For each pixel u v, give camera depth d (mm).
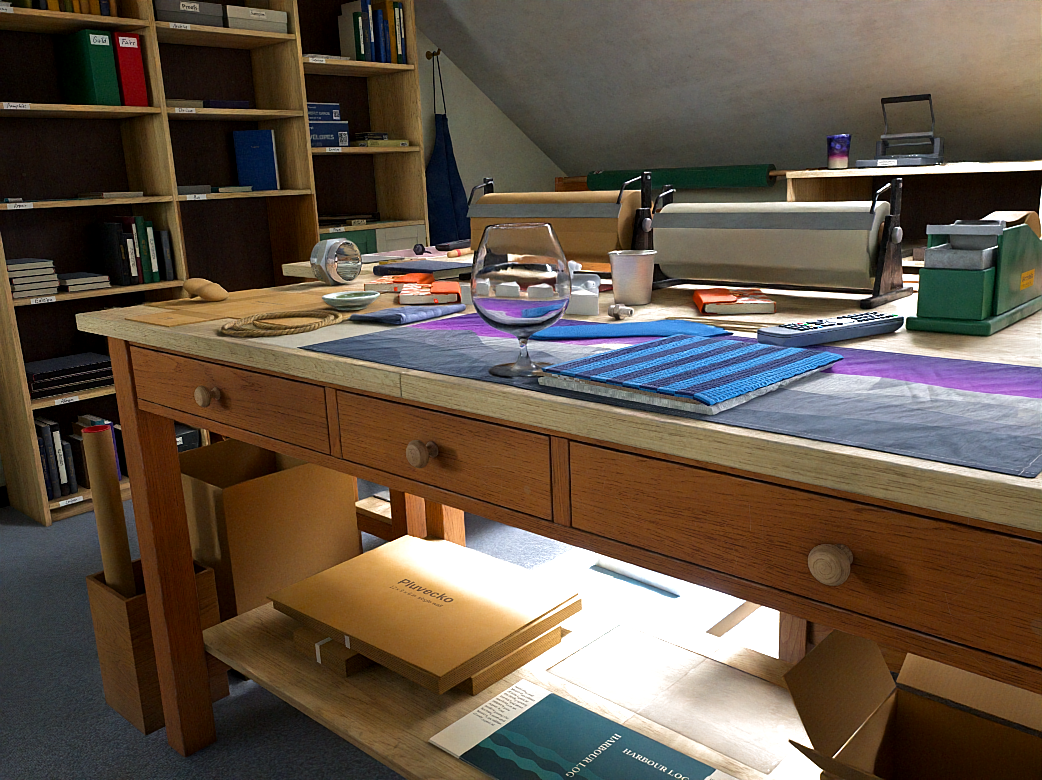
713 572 838
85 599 2495
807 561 769
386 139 4002
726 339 1135
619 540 908
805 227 1388
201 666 1786
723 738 1423
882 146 3546
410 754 1416
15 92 3110
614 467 893
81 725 1913
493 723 1476
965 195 3819
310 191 3626
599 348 1113
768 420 774
